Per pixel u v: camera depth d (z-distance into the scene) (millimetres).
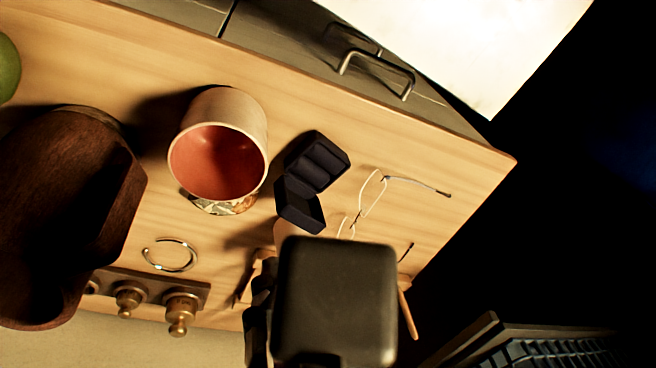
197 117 252
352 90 342
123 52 274
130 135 316
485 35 292
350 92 333
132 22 260
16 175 202
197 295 466
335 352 57
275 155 363
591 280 1527
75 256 186
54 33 252
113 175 254
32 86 275
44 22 245
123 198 222
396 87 485
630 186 1884
